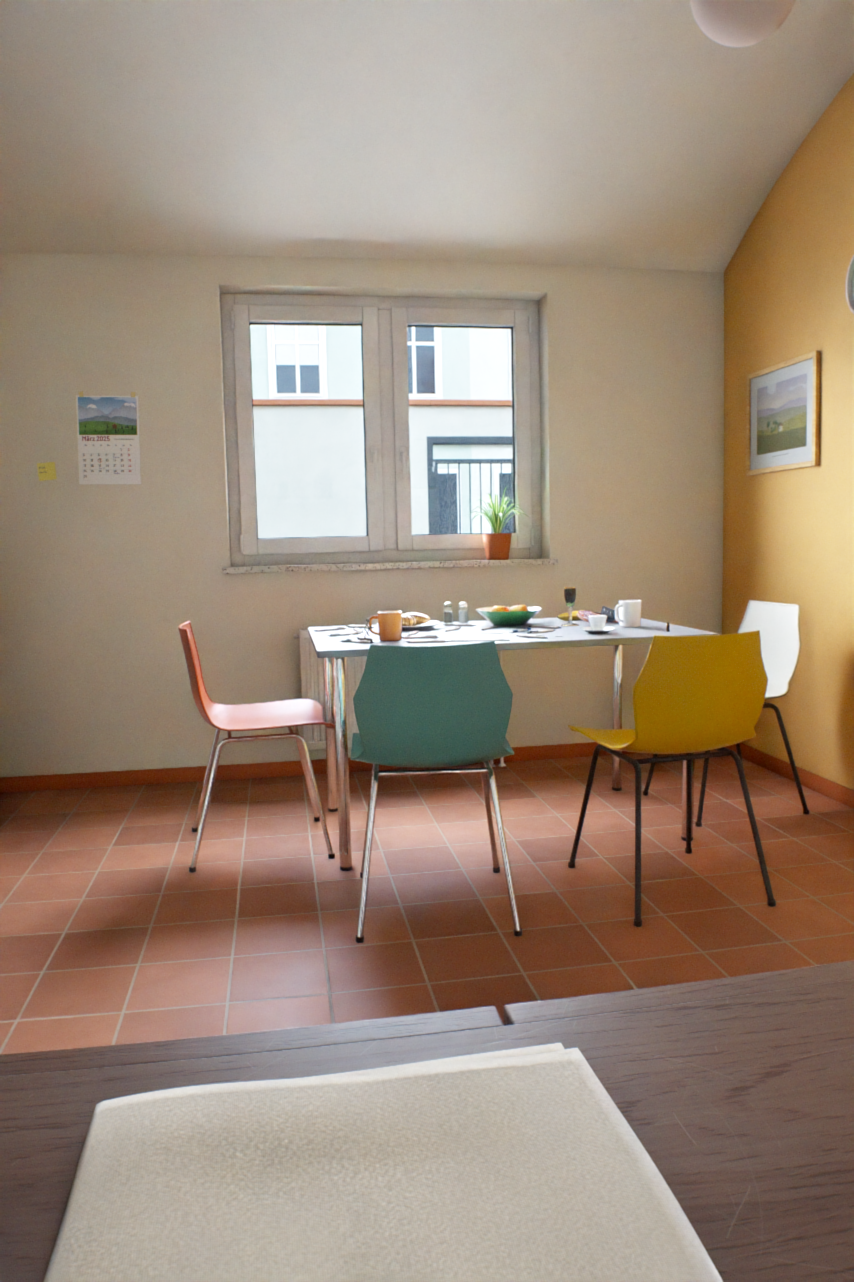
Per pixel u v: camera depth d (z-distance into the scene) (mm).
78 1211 251
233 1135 282
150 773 3953
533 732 4249
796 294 3578
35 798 3758
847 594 3356
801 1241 238
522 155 3439
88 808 3600
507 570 4137
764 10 1907
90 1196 256
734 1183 263
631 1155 267
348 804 2837
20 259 3628
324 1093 303
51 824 3392
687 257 4045
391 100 3137
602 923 2412
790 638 3314
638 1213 242
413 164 3438
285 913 2529
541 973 2138
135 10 2677
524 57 2989
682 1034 348
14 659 3808
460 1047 344
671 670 2350
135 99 3028
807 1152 275
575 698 4266
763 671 2441
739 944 2255
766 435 3850
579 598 4212
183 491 3851
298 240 3740
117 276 3703
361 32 2839
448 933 2376
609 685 4288
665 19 2850
